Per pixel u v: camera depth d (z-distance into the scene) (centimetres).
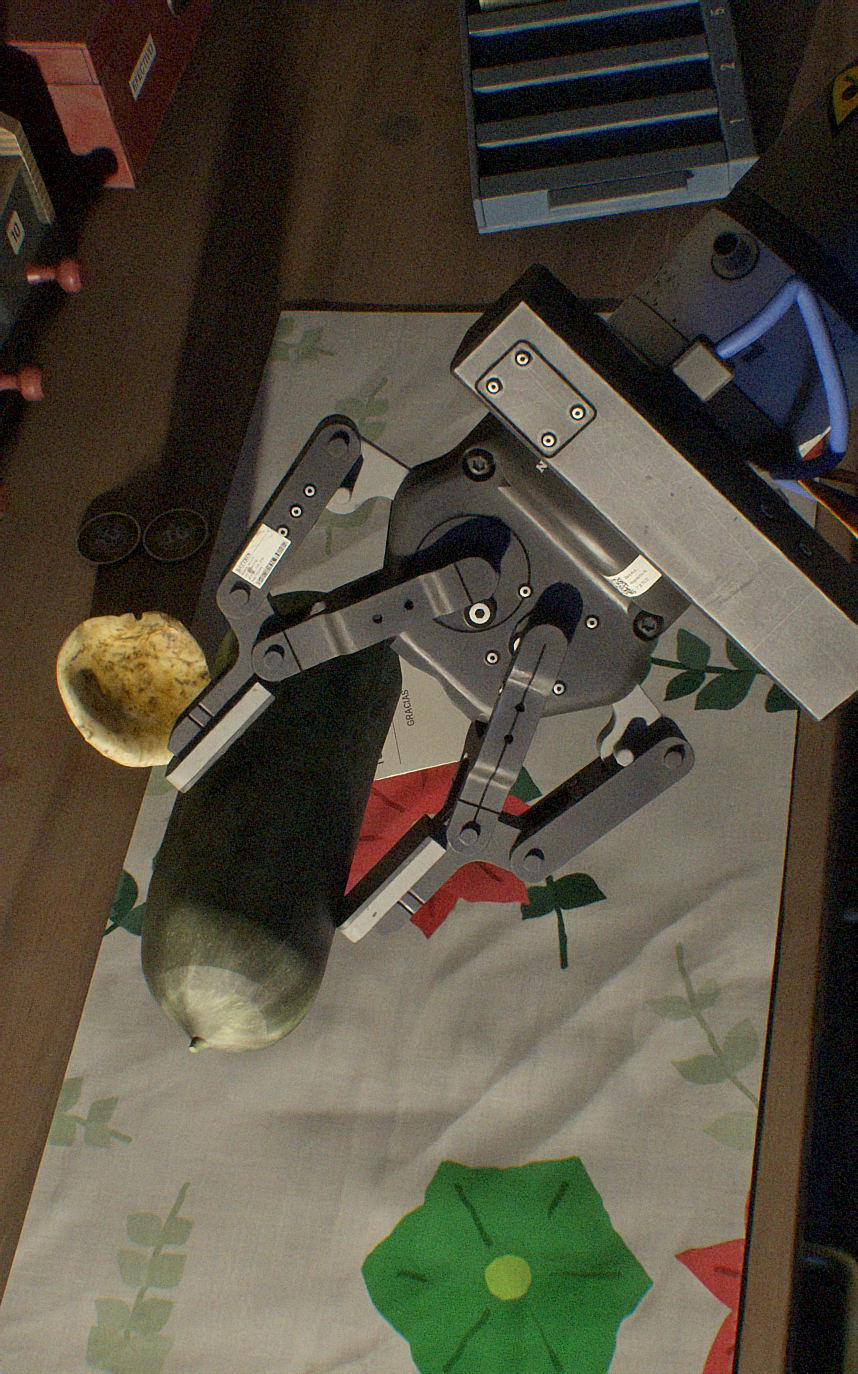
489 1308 70.3
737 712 81.8
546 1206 72.0
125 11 101.0
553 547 59.5
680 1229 70.8
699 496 51.7
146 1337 71.6
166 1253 73.1
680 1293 69.6
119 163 102.8
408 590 59.0
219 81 107.5
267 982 58.7
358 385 94.3
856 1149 153.9
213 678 65.1
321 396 94.2
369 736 64.1
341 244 99.6
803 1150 71.9
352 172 102.2
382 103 104.7
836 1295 77.3
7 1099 77.5
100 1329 72.0
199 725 60.6
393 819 81.5
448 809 62.2
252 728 62.3
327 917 60.9
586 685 60.4
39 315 98.7
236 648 64.5
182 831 61.0
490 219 97.8
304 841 60.7
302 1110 75.3
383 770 82.6
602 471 51.8
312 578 88.6
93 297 100.2
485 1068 75.1
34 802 84.7
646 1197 71.6
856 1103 155.8
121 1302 72.4
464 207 99.7
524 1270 70.8
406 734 83.3
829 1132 129.5
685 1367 68.3
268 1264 72.3
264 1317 71.3
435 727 83.3
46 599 90.4
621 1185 71.9
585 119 98.7
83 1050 78.0
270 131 104.8
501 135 99.0
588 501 52.2
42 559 91.7
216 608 88.5
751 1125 72.4
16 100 101.0
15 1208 75.1
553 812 63.1
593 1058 74.7
